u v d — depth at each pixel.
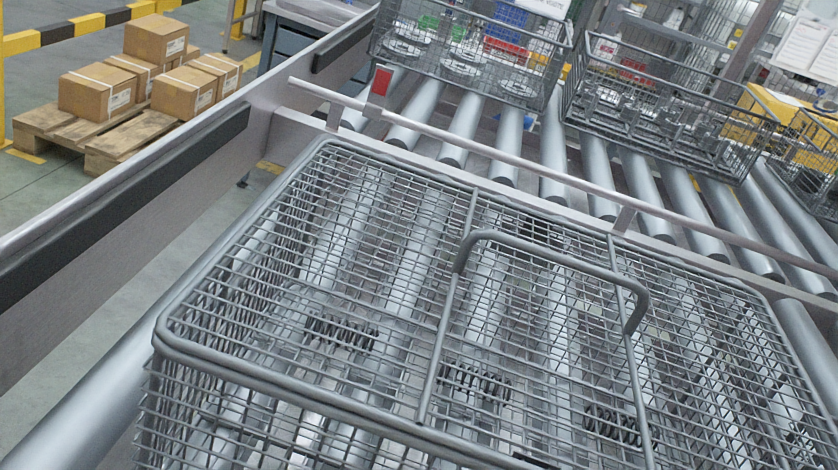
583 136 1.417
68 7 4.580
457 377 0.610
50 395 1.901
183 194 0.777
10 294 0.488
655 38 7.550
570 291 0.799
